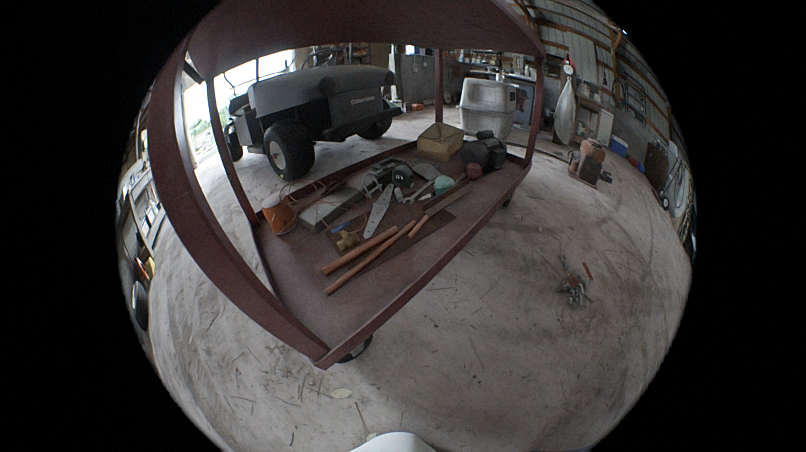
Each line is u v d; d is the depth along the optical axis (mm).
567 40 2012
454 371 430
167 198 58
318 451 216
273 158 1206
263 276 677
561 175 1263
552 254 701
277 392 348
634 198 1055
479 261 711
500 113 1601
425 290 634
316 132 1339
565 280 597
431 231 547
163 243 830
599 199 1013
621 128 2180
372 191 686
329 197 643
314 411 328
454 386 397
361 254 481
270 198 532
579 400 235
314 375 416
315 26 268
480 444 243
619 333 343
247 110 1242
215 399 207
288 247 524
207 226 96
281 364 424
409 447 168
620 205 958
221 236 116
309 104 1409
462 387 392
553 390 313
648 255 545
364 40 529
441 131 968
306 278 443
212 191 1440
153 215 826
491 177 785
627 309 398
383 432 301
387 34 477
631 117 1706
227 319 501
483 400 352
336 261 451
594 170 1076
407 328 538
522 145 1689
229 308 542
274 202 511
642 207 939
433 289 633
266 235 568
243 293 137
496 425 282
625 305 417
